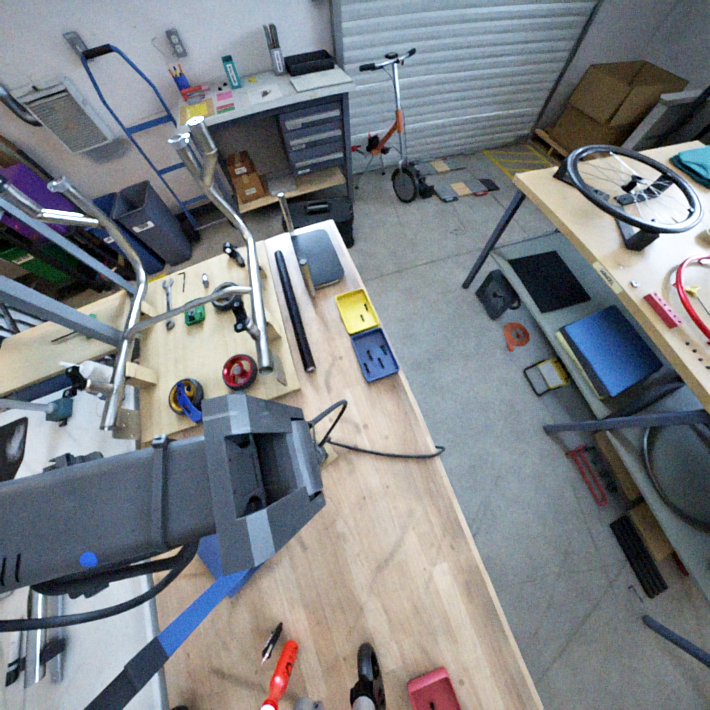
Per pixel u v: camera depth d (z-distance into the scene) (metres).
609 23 1.668
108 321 0.659
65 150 1.353
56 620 0.134
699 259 0.743
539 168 2.298
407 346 1.583
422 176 2.247
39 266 1.532
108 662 0.382
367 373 0.589
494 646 0.383
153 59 1.178
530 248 1.337
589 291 1.218
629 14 1.641
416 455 0.515
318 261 0.693
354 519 0.479
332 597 0.425
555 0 1.441
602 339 1.015
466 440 1.361
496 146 2.432
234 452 0.116
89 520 0.087
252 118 1.269
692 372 0.597
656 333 0.657
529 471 1.279
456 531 0.462
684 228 0.679
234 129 1.651
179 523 0.093
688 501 0.827
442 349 1.568
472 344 1.574
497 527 1.185
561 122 2.162
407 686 0.362
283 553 0.457
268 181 1.940
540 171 0.945
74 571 0.081
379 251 1.880
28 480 0.089
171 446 0.106
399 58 1.293
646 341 1.098
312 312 0.658
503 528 1.182
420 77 1.681
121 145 1.459
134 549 0.087
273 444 0.163
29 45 0.963
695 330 0.645
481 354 1.547
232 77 1.254
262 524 0.100
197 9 1.079
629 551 1.075
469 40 1.538
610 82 1.694
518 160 2.349
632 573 1.056
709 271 0.729
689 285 0.708
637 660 0.923
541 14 1.490
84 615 0.140
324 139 1.522
